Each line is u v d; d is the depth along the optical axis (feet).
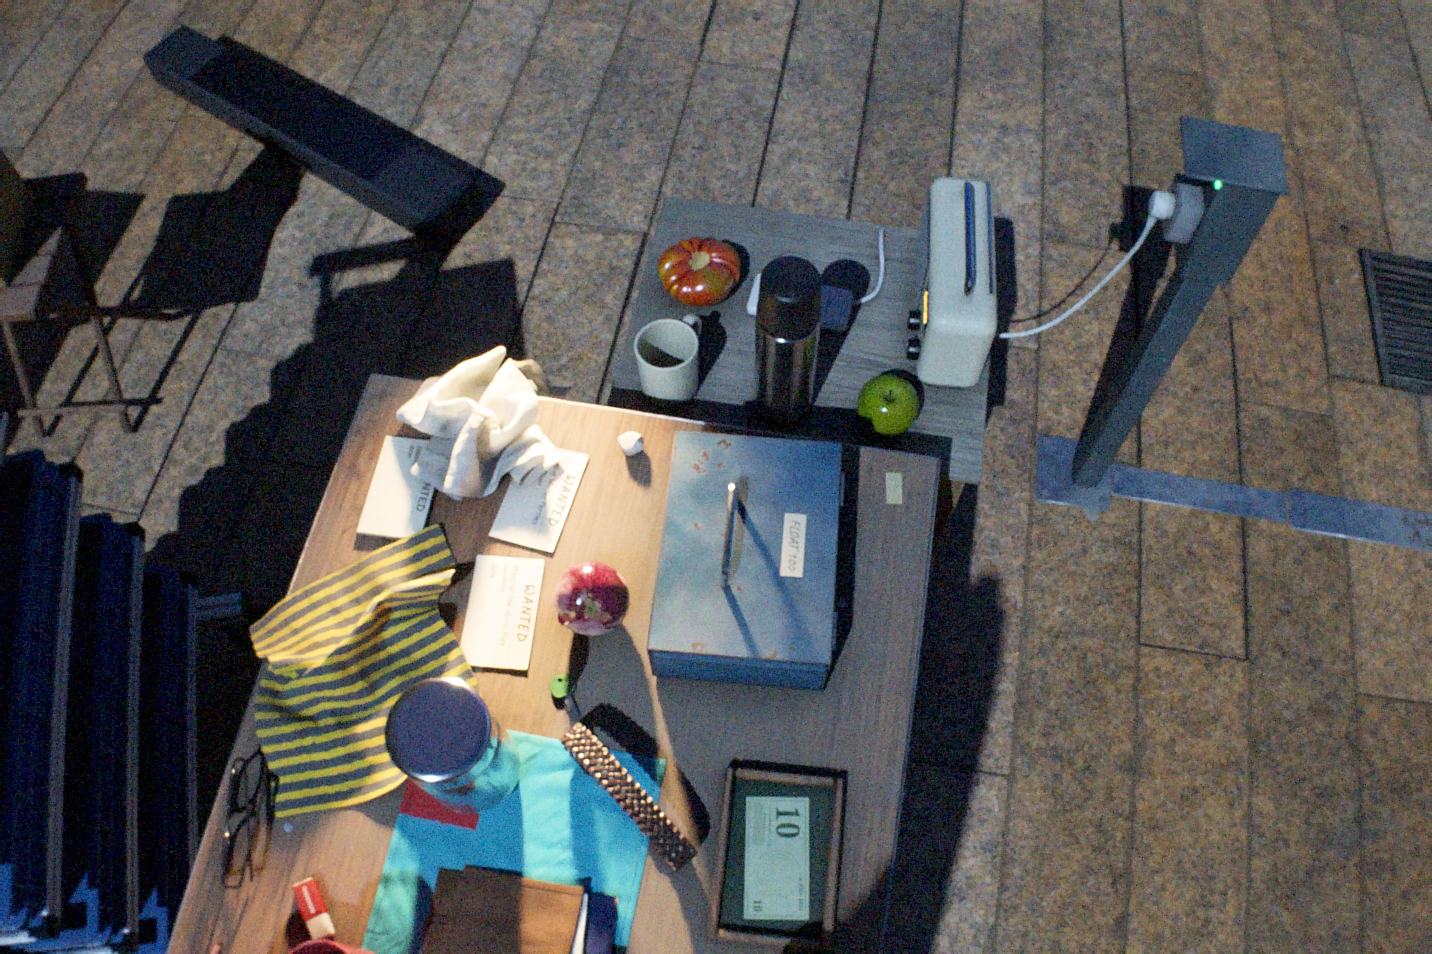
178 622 5.346
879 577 3.842
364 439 4.147
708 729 3.598
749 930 3.272
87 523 4.728
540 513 3.979
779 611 3.479
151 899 4.707
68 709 4.525
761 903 3.306
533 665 3.712
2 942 3.520
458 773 3.000
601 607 3.594
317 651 3.686
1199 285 4.872
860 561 3.872
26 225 5.976
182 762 5.024
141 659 5.271
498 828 3.448
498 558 3.893
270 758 3.536
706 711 3.627
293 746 3.532
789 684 3.610
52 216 6.010
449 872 3.377
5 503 4.336
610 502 4.000
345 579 3.864
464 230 7.740
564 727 3.609
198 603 5.784
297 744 3.531
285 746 3.527
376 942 3.278
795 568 3.547
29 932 3.489
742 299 4.912
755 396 4.521
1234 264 4.608
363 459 4.105
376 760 3.532
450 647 3.727
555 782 3.519
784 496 3.671
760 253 5.036
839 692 3.649
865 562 3.870
